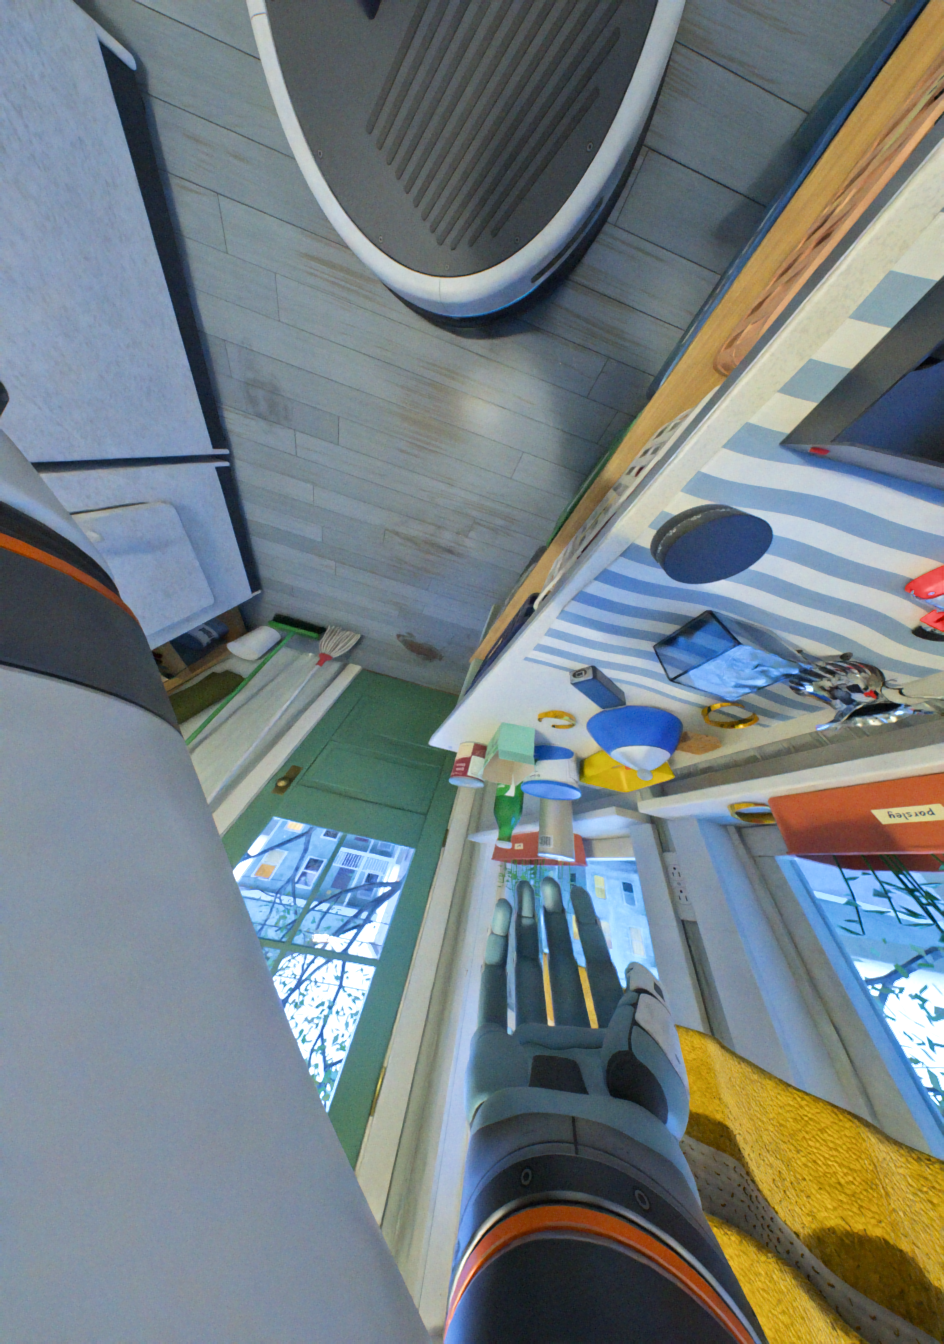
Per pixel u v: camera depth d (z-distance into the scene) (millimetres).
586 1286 52
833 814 343
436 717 1857
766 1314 125
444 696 1994
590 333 677
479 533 1098
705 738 497
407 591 1379
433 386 796
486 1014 148
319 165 449
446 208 459
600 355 701
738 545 218
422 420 858
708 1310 53
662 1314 50
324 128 426
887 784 319
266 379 845
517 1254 57
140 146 558
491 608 1354
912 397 144
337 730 1594
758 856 488
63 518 57
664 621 335
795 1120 145
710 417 200
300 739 1481
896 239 141
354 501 1083
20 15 413
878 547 242
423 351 746
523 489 956
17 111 441
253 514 1197
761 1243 136
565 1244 57
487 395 791
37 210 491
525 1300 52
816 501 225
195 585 1105
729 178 515
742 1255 136
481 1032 136
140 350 681
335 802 1334
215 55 507
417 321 708
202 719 1434
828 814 346
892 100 269
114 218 563
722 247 566
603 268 607
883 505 220
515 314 617
